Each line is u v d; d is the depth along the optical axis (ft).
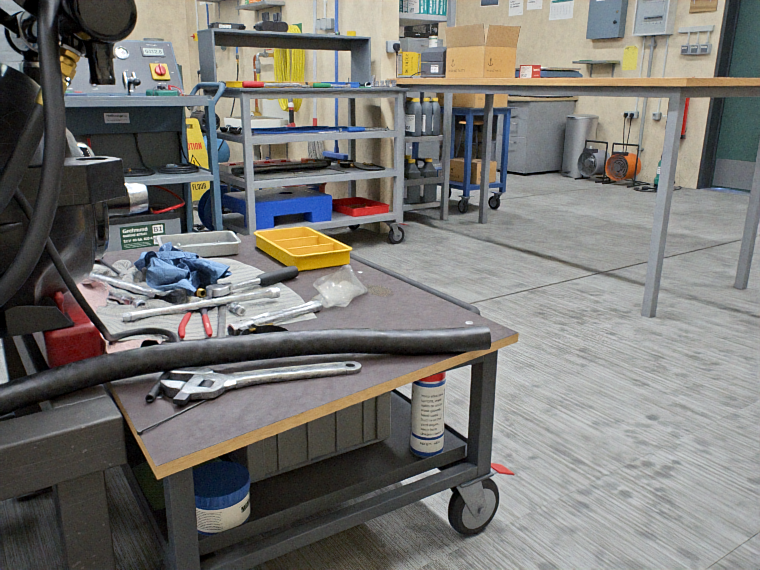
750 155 17.878
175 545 3.060
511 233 13.135
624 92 8.242
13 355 4.581
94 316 3.108
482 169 13.730
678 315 8.551
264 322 3.902
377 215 11.800
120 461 2.943
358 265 5.276
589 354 7.301
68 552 2.937
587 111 21.381
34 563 4.111
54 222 3.038
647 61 19.394
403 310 4.243
